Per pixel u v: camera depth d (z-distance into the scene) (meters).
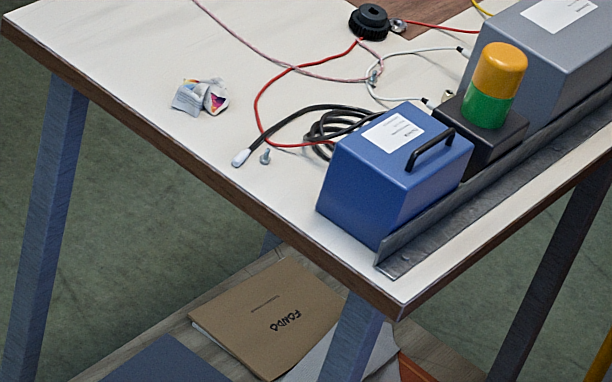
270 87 1.866
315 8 2.034
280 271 2.656
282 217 1.682
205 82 1.814
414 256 1.675
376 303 1.639
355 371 1.790
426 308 2.974
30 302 2.131
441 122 1.792
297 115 1.828
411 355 2.593
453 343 2.914
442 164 1.656
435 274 1.667
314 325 2.571
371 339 1.768
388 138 1.668
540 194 1.832
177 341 2.465
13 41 1.851
